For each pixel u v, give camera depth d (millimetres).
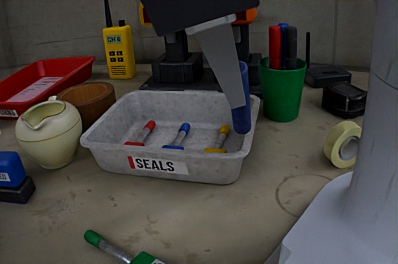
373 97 144
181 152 350
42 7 817
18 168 355
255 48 734
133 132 496
